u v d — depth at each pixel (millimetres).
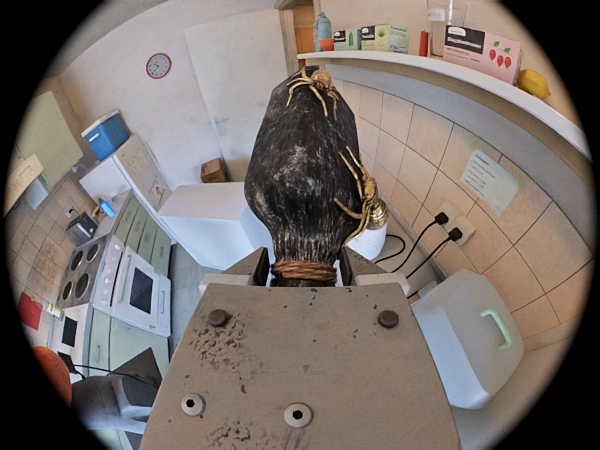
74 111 755
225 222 1036
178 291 1532
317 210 101
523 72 89
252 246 1196
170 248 1845
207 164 1847
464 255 423
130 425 165
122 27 526
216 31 912
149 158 1543
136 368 362
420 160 508
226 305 54
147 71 957
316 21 476
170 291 1502
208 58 1065
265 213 114
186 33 820
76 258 746
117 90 935
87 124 944
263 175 107
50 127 400
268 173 105
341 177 117
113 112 963
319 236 106
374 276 80
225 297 57
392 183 697
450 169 404
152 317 1029
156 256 1442
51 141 439
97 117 975
